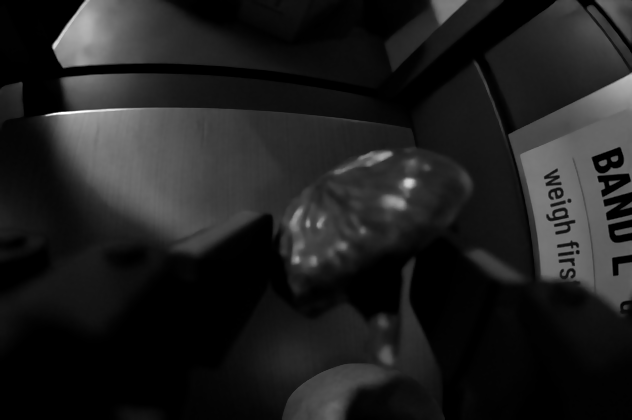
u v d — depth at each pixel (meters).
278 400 0.120
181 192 0.130
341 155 0.165
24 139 0.102
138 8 0.216
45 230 0.100
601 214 0.098
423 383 0.148
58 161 0.109
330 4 0.263
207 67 0.231
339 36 0.293
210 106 0.199
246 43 0.248
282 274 0.056
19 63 0.120
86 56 0.187
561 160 0.120
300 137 0.159
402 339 0.151
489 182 0.178
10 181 0.095
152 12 0.220
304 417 0.085
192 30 0.231
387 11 0.321
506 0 0.122
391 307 0.050
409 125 0.262
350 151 0.168
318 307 0.056
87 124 0.118
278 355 0.127
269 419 0.115
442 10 0.226
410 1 0.272
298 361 0.129
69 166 0.111
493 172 0.174
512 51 0.145
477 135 0.186
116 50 0.199
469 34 0.162
